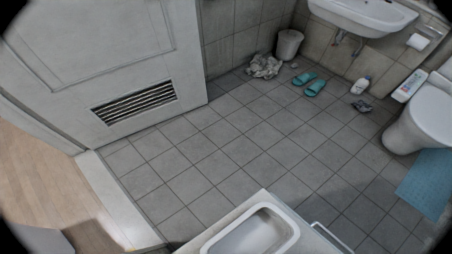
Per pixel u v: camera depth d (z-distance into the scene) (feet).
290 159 4.382
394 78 4.695
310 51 6.018
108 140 4.388
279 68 5.964
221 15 4.098
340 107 5.198
